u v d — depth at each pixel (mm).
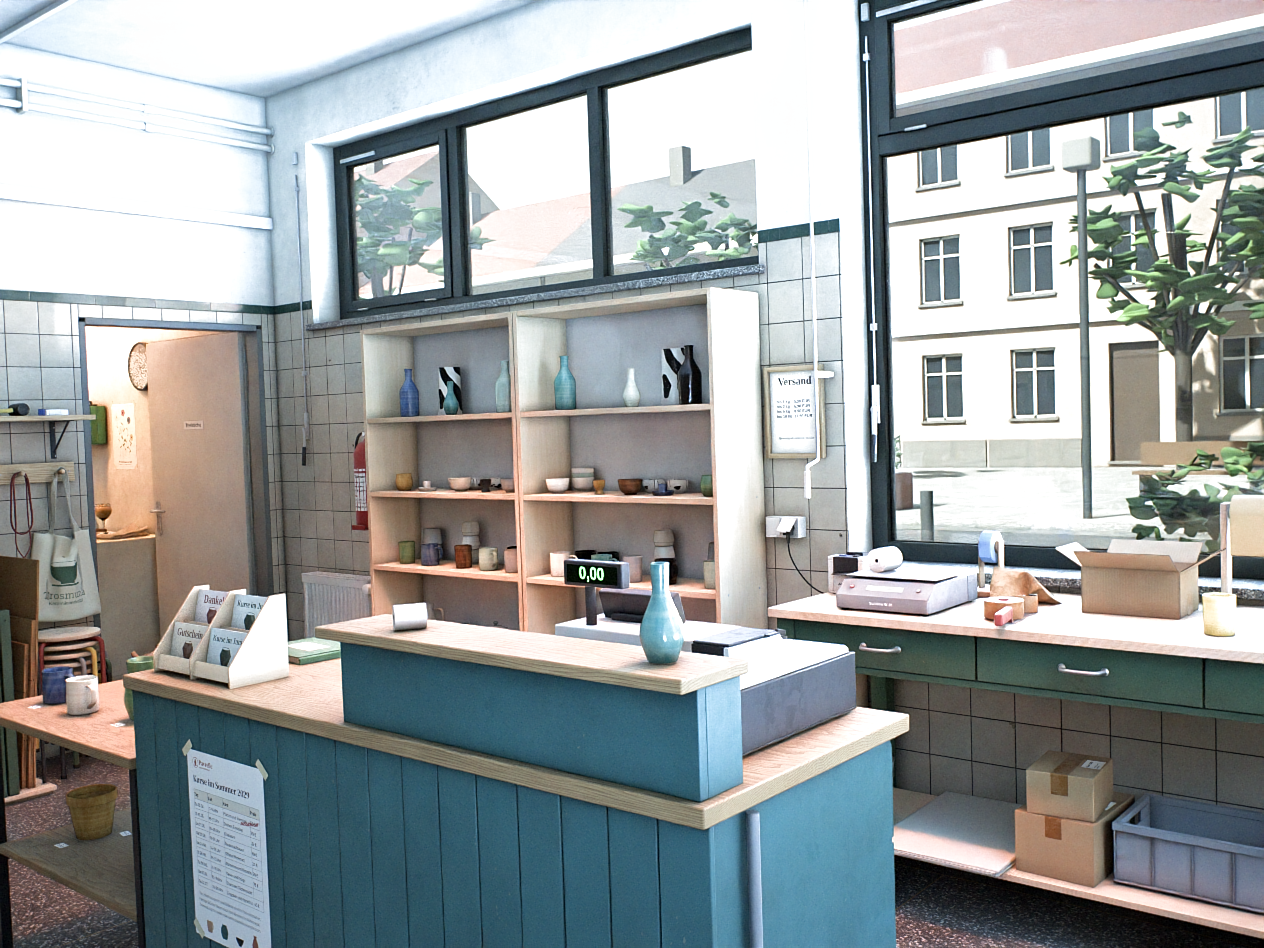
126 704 3162
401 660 2121
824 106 4160
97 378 7716
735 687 1767
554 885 1897
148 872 2765
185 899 2664
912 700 4062
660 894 1762
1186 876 3033
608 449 4879
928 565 4076
